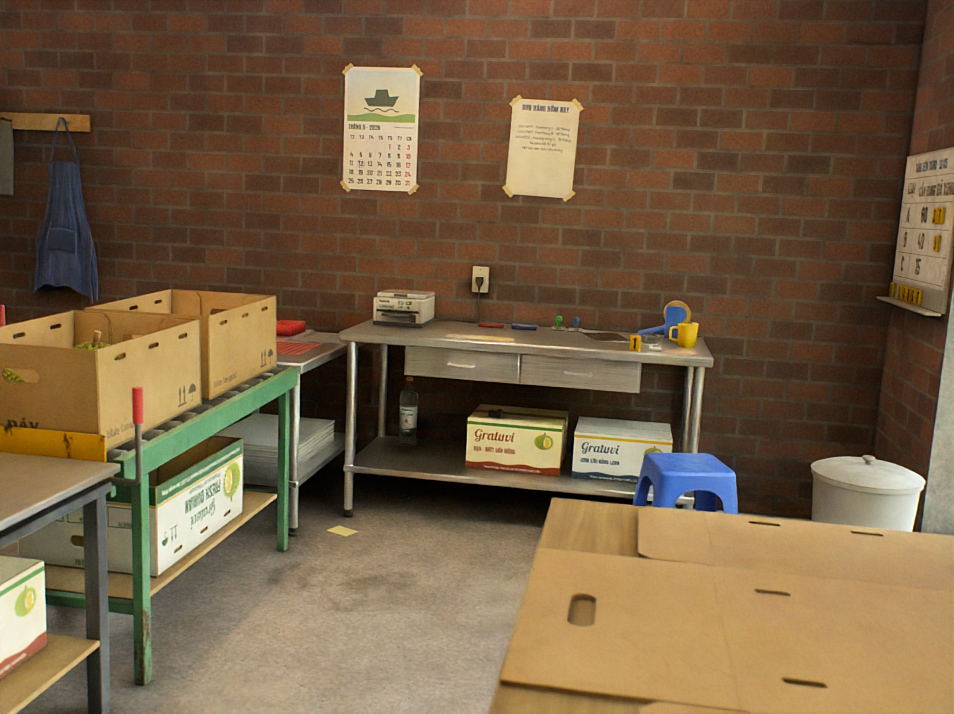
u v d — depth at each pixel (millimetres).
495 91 4113
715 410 4170
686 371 4093
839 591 1325
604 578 1332
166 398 2649
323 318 4414
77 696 2437
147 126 4412
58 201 4471
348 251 4342
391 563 3435
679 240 4080
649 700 1008
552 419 3928
